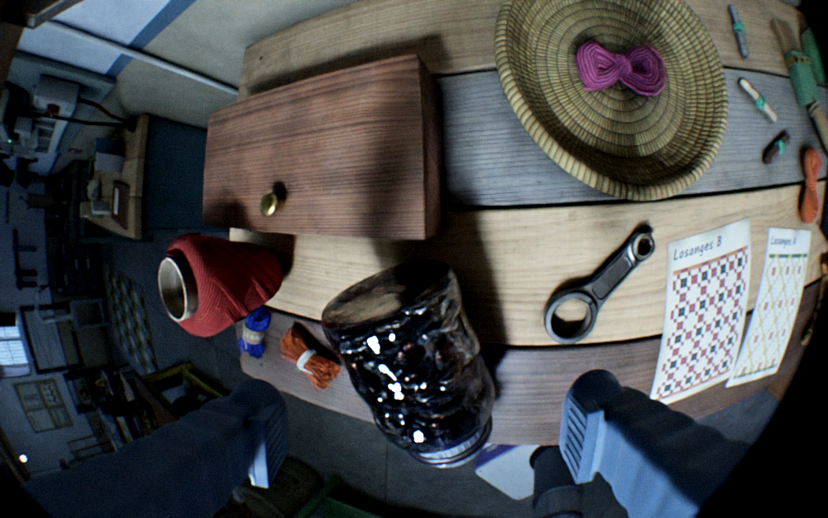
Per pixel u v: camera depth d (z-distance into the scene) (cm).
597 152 22.8
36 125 59.0
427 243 30.5
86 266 284.2
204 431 6.9
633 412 5.4
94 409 224.5
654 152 19.8
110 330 298.3
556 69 25.0
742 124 13.7
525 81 24.8
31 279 209.7
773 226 9.9
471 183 29.1
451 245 29.4
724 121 12.9
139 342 230.3
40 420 125.7
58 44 31.6
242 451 7.7
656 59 17.6
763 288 9.6
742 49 12.0
